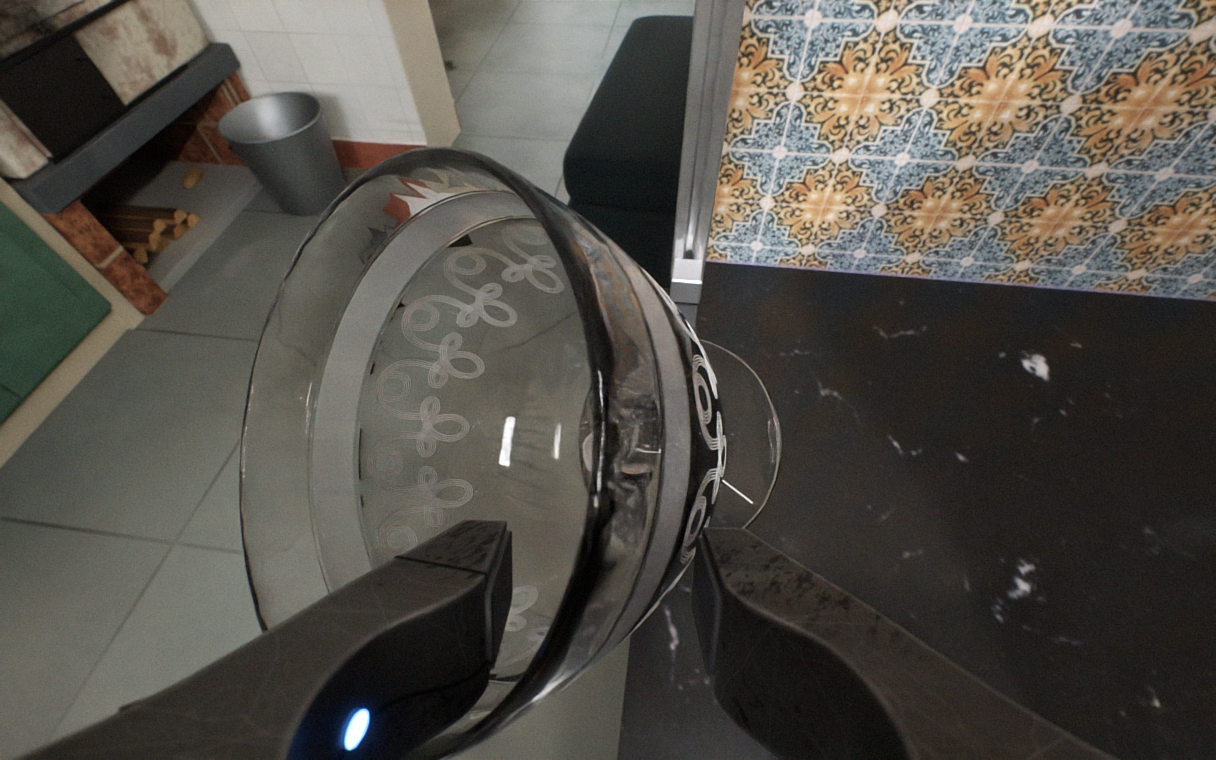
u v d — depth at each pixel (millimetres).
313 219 1817
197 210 1803
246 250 1726
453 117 2077
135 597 1076
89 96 1339
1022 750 55
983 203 429
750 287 492
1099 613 319
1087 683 298
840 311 472
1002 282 486
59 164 1278
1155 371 425
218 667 62
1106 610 320
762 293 487
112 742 52
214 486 1221
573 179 1282
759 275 502
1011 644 310
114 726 54
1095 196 412
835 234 471
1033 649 308
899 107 381
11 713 958
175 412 1347
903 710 60
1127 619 317
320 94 1799
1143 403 408
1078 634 313
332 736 63
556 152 2039
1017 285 487
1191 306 467
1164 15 319
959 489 369
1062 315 464
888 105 381
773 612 77
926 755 54
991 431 396
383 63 1687
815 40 355
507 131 2140
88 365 1430
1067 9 323
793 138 409
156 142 1935
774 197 451
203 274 1660
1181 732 283
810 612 77
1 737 937
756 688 79
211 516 1177
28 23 1210
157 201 1839
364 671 68
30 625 1048
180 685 59
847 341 451
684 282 462
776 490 371
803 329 460
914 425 400
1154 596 324
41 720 951
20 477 1245
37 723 948
